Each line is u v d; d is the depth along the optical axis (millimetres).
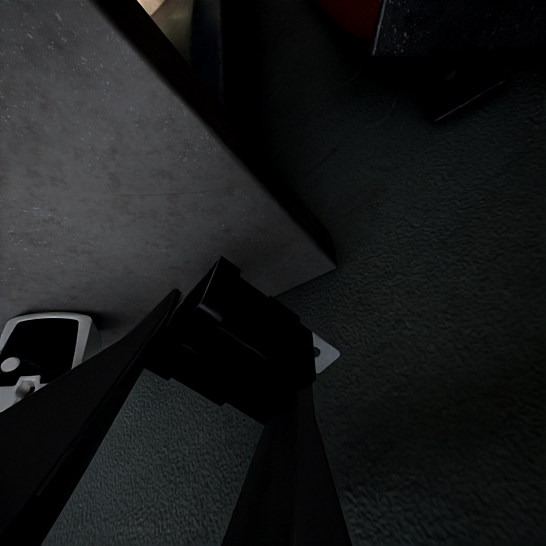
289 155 315
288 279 230
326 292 227
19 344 217
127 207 172
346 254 232
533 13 155
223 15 346
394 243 216
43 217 173
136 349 110
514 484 141
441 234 202
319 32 380
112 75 127
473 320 173
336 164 276
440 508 149
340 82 320
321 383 202
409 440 166
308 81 351
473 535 141
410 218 218
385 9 149
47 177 156
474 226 194
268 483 118
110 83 129
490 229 188
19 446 83
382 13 150
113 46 120
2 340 218
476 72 229
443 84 240
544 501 136
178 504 220
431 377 172
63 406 91
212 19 349
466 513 145
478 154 212
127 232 185
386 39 157
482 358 164
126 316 246
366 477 169
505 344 162
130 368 106
